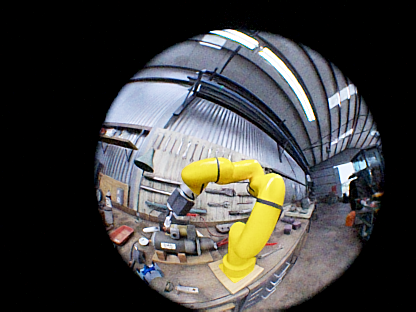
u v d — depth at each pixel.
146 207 0.324
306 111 0.615
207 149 0.783
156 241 0.128
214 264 0.195
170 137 0.540
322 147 4.383
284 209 1.301
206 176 0.193
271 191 0.169
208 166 0.201
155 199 0.401
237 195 0.897
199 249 0.220
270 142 1.949
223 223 0.737
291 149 2.103
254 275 0.139
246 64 0.899
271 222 0.146
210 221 0.656
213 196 0.735
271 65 0.230
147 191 0.364
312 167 8.180
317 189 7.053
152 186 0.404
